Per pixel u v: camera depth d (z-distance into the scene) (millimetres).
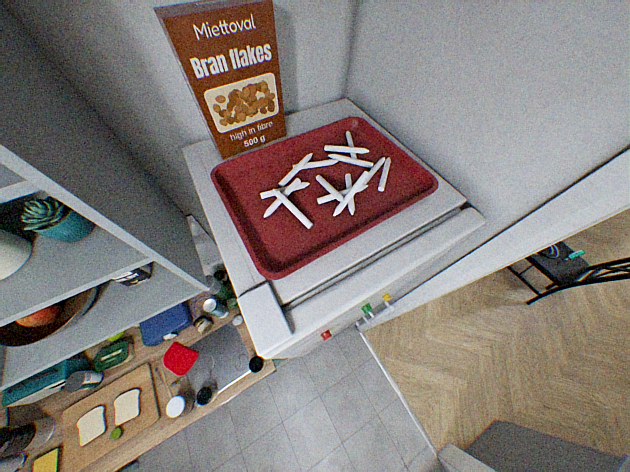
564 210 366
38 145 262
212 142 583
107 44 405
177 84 506
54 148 288
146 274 650
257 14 373
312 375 1764
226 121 480
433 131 530
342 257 412
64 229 432
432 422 1618
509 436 1416
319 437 1566
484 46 376
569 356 1858
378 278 396
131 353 1020
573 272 1790
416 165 506
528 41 328
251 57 416
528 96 354
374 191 495
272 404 1661
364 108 706
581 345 1904
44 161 260
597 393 1720
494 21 351
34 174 246
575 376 1781
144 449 866
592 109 302
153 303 632
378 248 424
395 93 578
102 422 880
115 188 399
